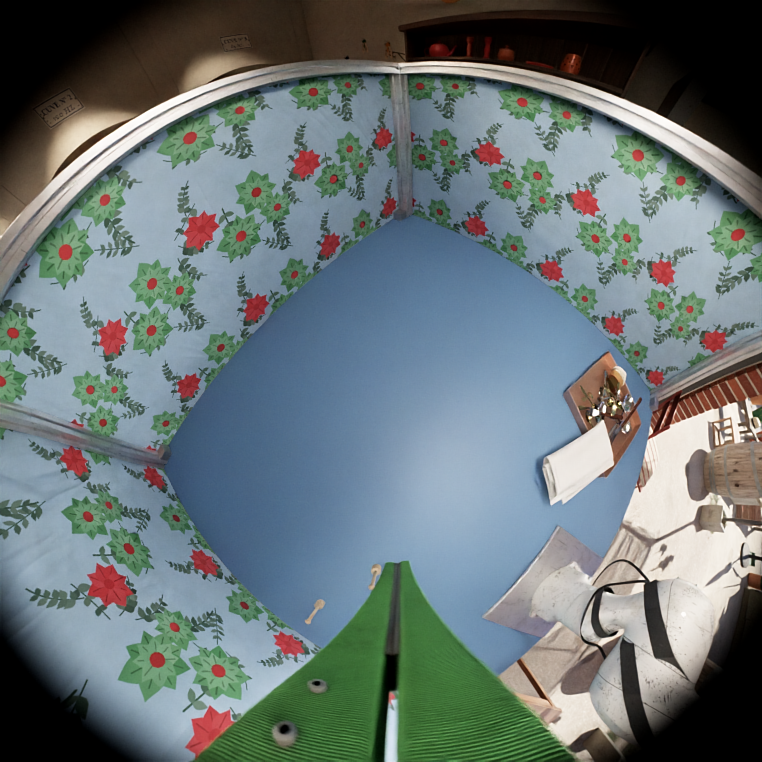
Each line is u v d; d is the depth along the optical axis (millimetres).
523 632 270
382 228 790
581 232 392
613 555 785
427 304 642
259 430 557
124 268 225
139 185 143
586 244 406
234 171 290
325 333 636
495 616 314
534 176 365
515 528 416
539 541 389
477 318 614
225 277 471
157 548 268
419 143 492
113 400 321
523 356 563
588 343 556
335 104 279
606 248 354
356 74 207
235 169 288
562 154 239
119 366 313
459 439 509
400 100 325
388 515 465
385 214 763
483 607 342
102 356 257
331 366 600
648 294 304
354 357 603
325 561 432
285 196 440
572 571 292
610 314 488
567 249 477
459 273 678
